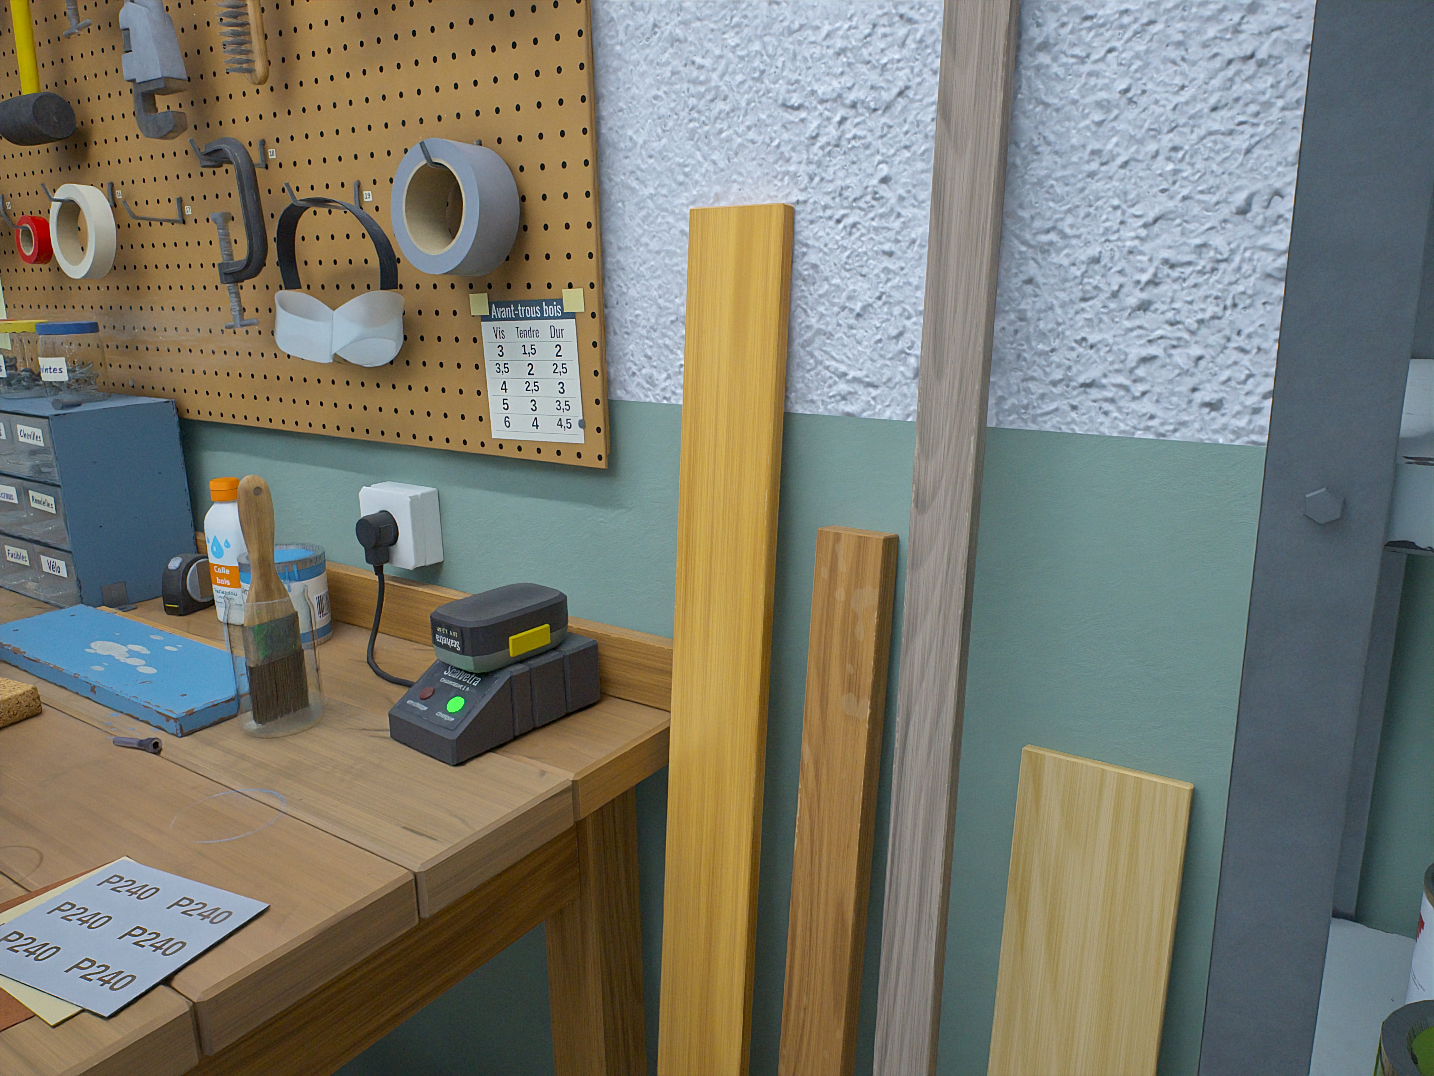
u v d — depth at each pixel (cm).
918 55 75.2
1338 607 33.7
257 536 92.4
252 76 107.7
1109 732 77.8
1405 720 66.7
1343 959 65.3
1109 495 74.2
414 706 92.2
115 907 69.1
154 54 111.4
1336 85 30.8
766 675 88.8
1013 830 81.7
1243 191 65.6
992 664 82.0
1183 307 68.9
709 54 84.7
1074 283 72.5
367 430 115.4
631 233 92.8
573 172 91.7
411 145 102.3
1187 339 69.2
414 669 110.0
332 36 105.3
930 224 72.5
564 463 99.8
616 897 101.7
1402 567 63.5
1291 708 35.2
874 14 76.4
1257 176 65.0
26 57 130.4
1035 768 80.3
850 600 84.1
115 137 131.3
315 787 85.3
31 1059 56.4
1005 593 80.2
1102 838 77.8
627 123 90.6
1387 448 32.0
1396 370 31.5
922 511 75.4
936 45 74.3
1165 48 66.3
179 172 125.2
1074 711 79.0
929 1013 80.0
